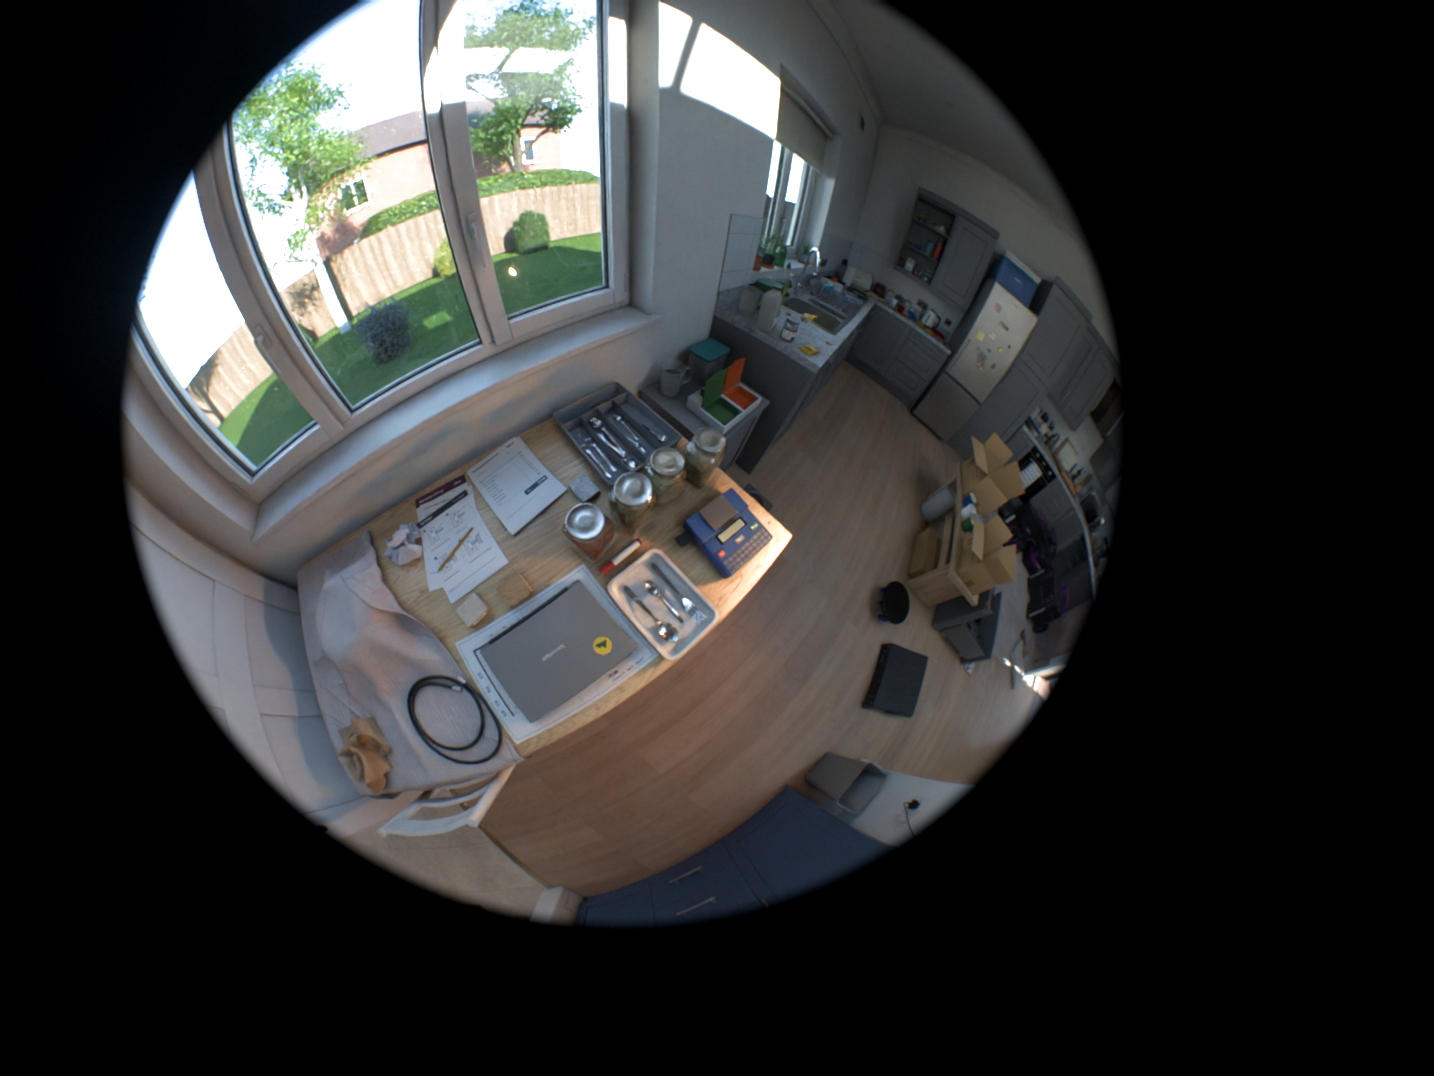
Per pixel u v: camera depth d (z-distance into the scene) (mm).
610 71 344
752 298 1396
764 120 579
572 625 509
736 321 1194
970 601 488
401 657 381
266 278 217
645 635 496
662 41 240
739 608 1115
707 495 758
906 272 1604
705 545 620
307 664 301
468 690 381
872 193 1516
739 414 1085
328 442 562
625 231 817
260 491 373
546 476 792
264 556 356
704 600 545
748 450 1556
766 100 496
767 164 773
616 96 422
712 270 1065
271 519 370
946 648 572
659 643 493
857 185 1366
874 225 1748
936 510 1157
